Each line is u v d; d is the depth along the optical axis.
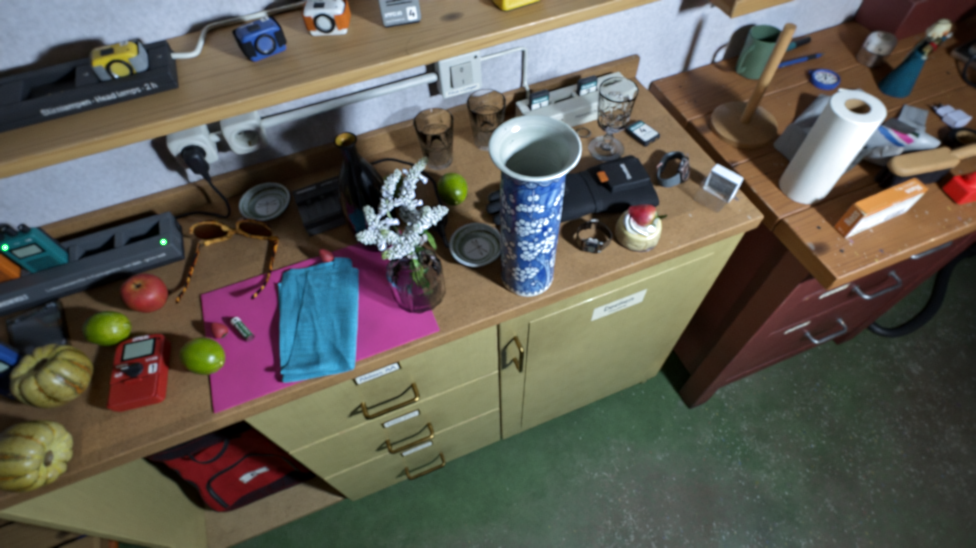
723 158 1.112
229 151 0.981
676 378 1.741
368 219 0.710
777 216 1.020
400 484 1.587
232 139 0.909
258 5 0.804
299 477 1.460
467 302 0.888
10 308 0.891
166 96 0.712
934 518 1.487
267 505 1.466
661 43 1.179
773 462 1.584
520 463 1.608
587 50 1.115
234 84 0.722
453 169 1.061
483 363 1.047
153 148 0.920
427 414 1.151
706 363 1.485
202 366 0.789
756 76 1.234
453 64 0.970
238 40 0.723
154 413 0.799
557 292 0.893
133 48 0.696
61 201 0.933
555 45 1.073
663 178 1.028
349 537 1.512
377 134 1.055
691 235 0.949
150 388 0.792
